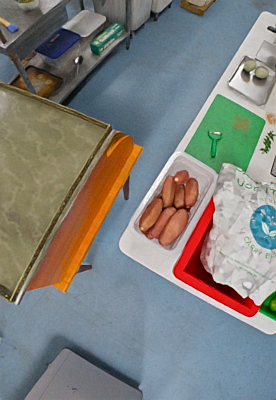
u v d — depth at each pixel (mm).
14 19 1011
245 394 1380
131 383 1379
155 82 2007
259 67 1124
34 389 840
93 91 1954
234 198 678
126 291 1548
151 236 773
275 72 1149
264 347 1470
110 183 888
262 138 1061
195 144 1018
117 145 735
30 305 1484
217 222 680
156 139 1853
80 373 1136
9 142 548
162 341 1467
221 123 1055
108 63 2049
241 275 615
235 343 1475
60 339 1436
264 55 1201
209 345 1468
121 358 1424
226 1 2438
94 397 995
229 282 641
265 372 1422
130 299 1535
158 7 2074
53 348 1415
